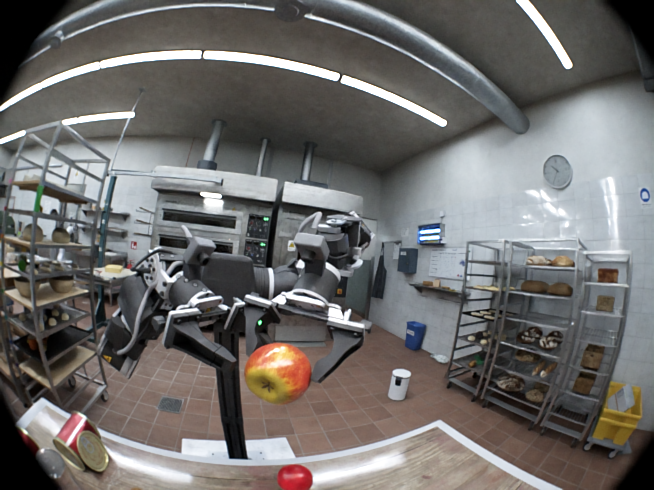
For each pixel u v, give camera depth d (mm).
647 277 560
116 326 233
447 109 2438
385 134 3420
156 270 260
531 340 1365
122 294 260
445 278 3097
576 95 1083
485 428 1213
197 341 195
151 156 3322
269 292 508
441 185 3326
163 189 2403
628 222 791
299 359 233
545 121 1582
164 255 274
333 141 3878
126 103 2049
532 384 1370
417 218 3837
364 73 2079
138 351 256
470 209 2769
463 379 2170
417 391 1989
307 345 3142
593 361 730
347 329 257
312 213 3366
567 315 1368
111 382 1035
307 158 3968
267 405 1572
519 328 1853
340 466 375
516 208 2091
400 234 4262
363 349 3202
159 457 244
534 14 576
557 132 1464
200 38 1363
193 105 2595
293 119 3204
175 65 1661
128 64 1306
